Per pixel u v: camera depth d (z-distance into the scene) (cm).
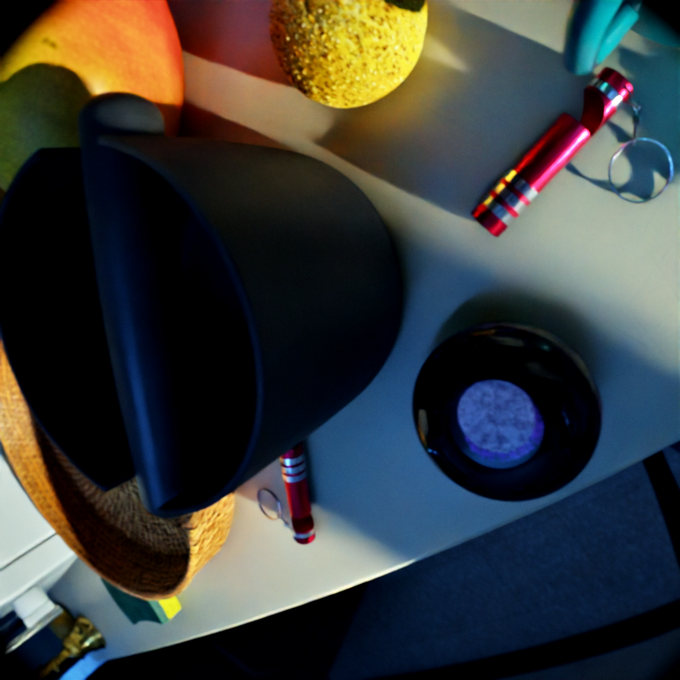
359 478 24.9
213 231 9.8
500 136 16.3
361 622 165.0
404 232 19.3
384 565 26.2
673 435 16.6
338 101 17.0
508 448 15.5
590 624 119.6
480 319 18.9
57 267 16.7
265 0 18.5
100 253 12.5
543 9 14.0
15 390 38.4
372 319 16.2
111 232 12.2
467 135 16.8
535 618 127.9
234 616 36.5
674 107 13.2
